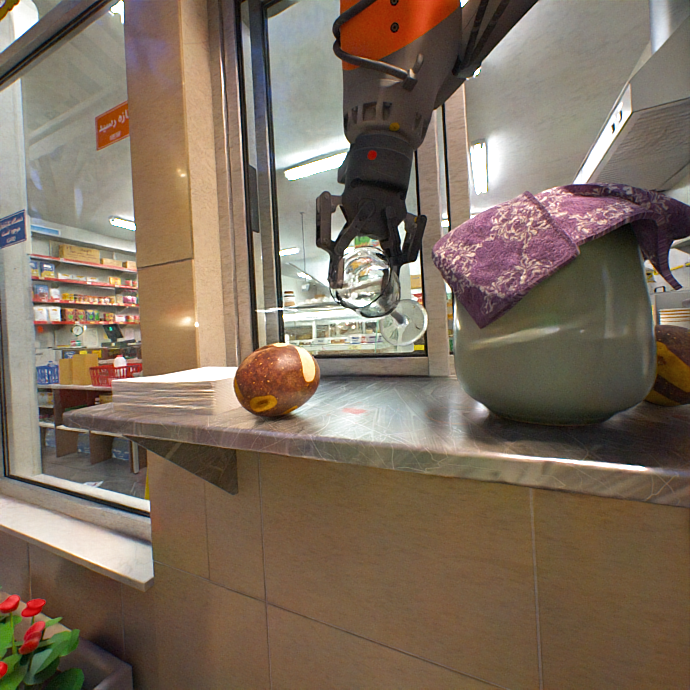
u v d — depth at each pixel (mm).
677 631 336
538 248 211
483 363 261
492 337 253
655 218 195
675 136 1483
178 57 613
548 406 236
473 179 4156
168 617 662
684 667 335
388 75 329
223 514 593
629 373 221
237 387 313
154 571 676
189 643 638
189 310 617
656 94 1228
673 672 338
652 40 1655
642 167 1774
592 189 228
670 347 276
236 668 589
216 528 601
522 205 231
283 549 539
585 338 221
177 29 612
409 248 407
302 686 531
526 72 2425
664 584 340
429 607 441
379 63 321
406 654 457
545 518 383
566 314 225
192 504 625
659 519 340
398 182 362
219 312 666
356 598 486
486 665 413
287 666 542
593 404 226
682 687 336
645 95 1241
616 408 230
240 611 582
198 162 635
